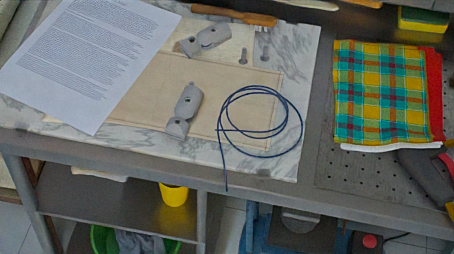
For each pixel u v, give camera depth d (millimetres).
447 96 1316
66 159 1227
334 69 1339
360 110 1281
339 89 1307
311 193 1187
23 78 1291
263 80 1310
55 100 1263
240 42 1363
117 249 1881
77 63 1315
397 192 1192
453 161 1233
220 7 1433
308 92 1298
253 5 1440
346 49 1360
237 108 1268
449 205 1163
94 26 1371
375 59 1354
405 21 1396
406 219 1166
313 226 1729
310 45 1366
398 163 1226
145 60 1326
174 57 1333
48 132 1226
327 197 1184
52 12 1389
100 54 1329
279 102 1282
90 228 1825
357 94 1302
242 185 1191
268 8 1437
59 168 1571
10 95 1268
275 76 1317
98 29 1367
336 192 1190
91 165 1227
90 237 1811
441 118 1282
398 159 1224
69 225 2113
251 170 1195
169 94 1282
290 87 1304
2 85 1282
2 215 2125
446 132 1268
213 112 1262
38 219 1541
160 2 1418
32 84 1284
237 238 2107
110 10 1398
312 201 1179
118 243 1891
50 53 1327
